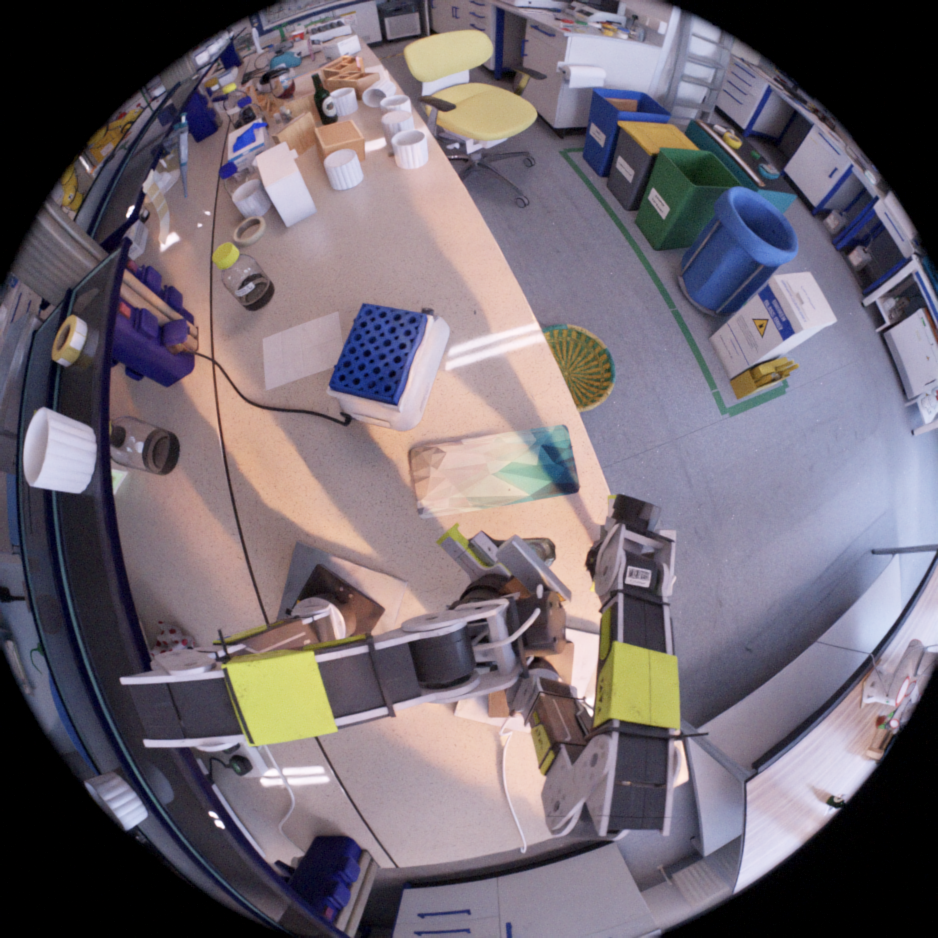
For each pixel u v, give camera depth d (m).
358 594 0.635
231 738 0.209
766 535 1.538
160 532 0.676
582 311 1.722
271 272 0.773
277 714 0.230
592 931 0.592
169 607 0.649
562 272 1.760
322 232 0.790
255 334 0.746
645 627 0.326
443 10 1.823
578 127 1.998
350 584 0.652
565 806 0.224
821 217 1.947
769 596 1.488
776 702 1.184
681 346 1.694
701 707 1.408
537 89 1.712
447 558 0.668
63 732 0.960
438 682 0.288
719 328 1.714
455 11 1.648
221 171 0.687
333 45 0.910
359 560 0.668
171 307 0.648
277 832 0.554
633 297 1.738
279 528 0.678
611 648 0.302
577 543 0.670
